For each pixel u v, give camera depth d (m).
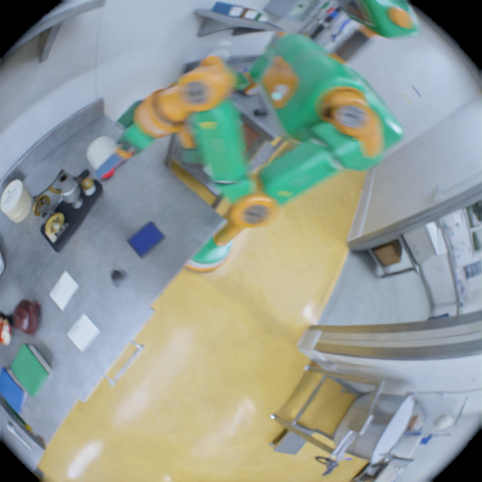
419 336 0.681
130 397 0.986
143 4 0.187
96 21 0.145
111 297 0.434
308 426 1.363
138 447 0.839
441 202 0.998
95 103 0.443
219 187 0.282
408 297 2.526
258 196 0.299
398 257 1.825
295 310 1.612
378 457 0.485
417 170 1.530
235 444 1.110
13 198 0.287
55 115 0.361
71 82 0.307
